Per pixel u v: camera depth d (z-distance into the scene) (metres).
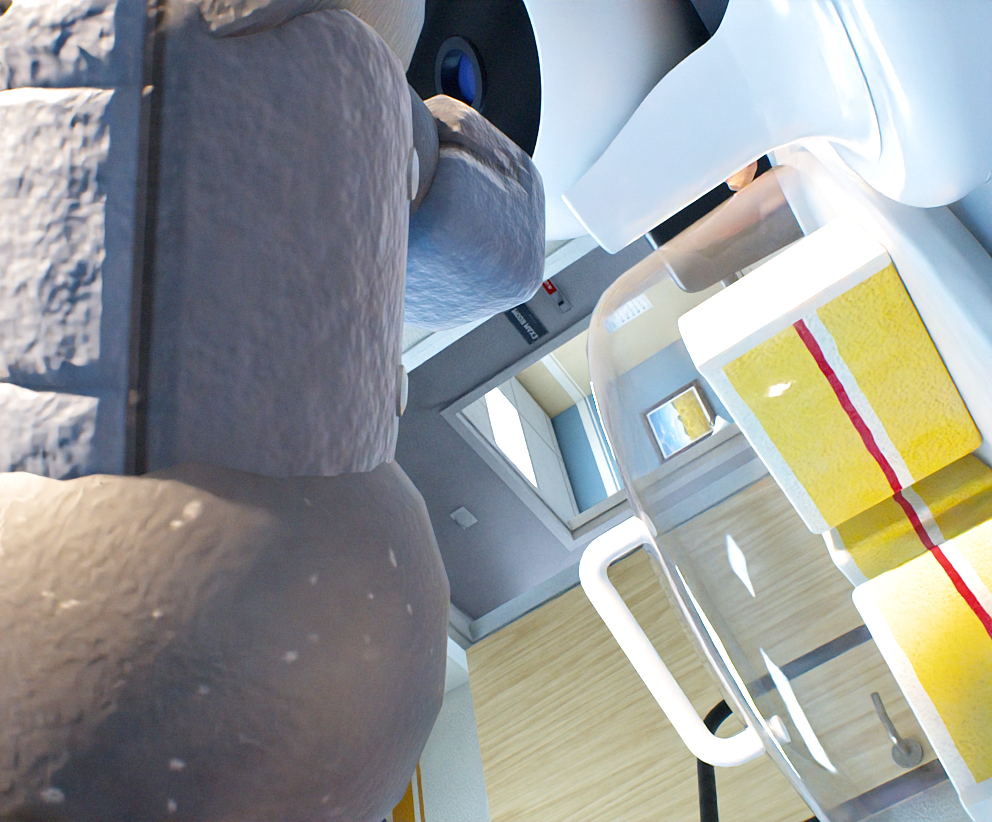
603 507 5.119
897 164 0.157
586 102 0.155
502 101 0.163
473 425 4.684
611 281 4.281
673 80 0.151
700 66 0.150
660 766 2.603
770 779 2.414
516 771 2.851
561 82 0.154
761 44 0.148
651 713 2.716
